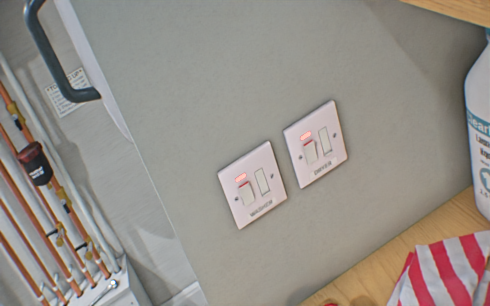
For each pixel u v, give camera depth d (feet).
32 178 5.095
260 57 2.000
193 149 2.040
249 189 2.149
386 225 2.577
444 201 2.665
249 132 2.103
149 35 1.816
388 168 2.445
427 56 2.288
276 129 2.144
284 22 1.983
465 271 2.258
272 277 2.431
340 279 2.557
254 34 1.957
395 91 2.294
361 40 2.136
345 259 2.560
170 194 2.076
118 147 5.902
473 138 2.292
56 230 5.547
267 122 2.116
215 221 2.201
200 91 1.962
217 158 2.093
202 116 2.002
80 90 2.174
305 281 2.517
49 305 6.030
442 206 2.649
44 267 5.835
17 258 5.673
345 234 2.499
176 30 1.844
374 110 2.291
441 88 2.383
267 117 2.108
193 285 6.960
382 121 2.329
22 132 5.208
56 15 5.166
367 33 2.134
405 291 2.220
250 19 1.929
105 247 5.995
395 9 2.140
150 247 6.536
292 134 2.145
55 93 5.426
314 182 2.316
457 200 2.638
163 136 1.974
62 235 5.590
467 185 2.684
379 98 2.277
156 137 1.965
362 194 2.445
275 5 1.945
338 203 2.412
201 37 1.887
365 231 2.540
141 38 1.810
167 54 1.864
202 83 1.953
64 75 2.117
